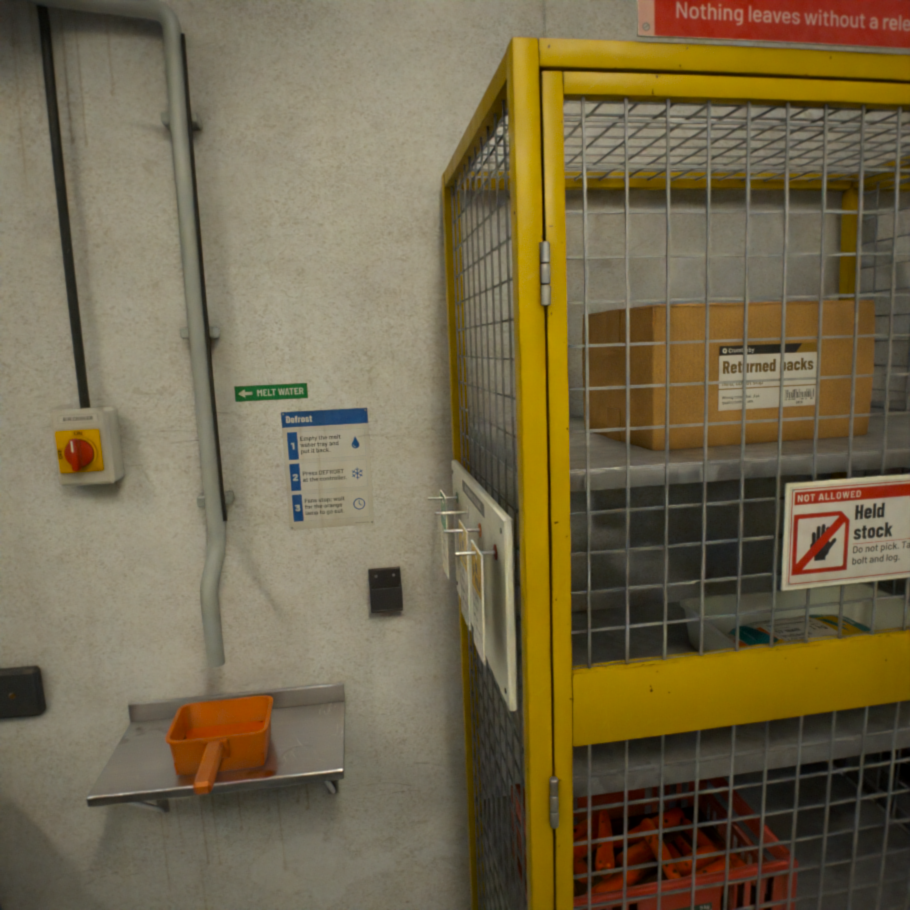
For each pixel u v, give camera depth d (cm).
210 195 126.4
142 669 137.9
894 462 89.6
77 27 118.9
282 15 123.5
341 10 124.9
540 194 74.3
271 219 128.7
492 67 130.3
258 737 119.9
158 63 121.7
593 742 85.6
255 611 139.5
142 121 122.8
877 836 132.2
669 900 103.6
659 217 139.4
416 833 152.4
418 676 146.8
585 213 76.3
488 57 129.9
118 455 128.0
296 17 123.9
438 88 129.4
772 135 140.3
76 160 122.2
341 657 143.6
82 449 121.3
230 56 123.3
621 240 139.0
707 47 74.7
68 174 122.3
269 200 128.1
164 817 143.3
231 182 126.6
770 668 87.8
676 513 149.8
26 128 120.2
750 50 75.4
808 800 144.1
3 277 123.3
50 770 138.2
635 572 150.5
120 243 125.4
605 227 138.1
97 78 120.6
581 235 137.7
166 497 133.5
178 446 132.4
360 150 129.1
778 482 84.8
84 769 139.2
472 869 149.7
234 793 144.7
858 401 99.9
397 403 137.3
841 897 118.0
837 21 75.6
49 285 124.7
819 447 91.9
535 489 79.2
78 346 123.5
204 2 121.3
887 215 146.7
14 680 131.7
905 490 86.7
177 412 131.4
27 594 132.3
